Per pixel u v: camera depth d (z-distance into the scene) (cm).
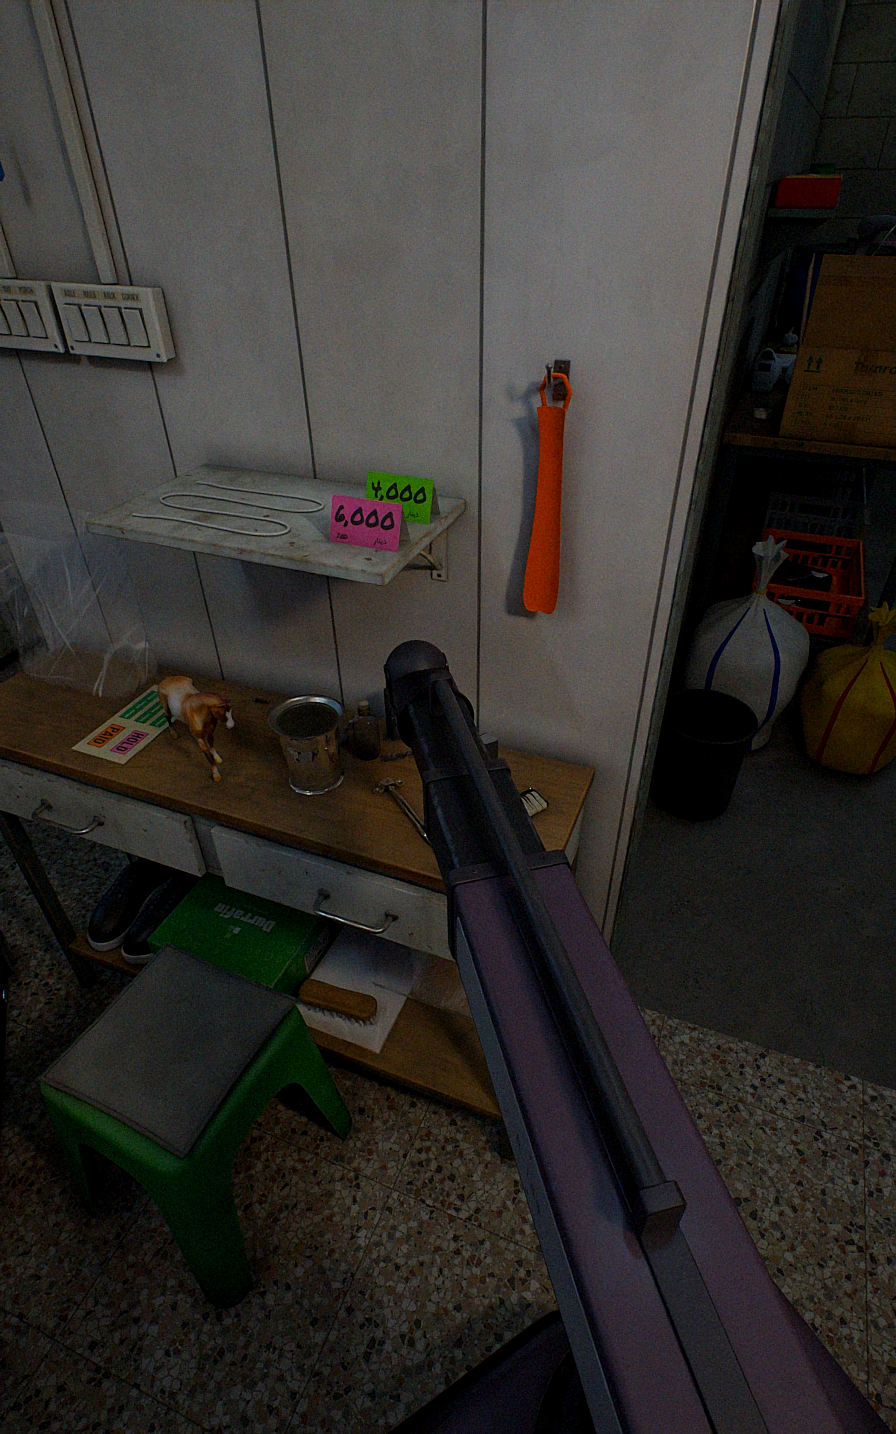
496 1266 130.2
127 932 160.4
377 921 111.3
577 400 89.7
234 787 115.6
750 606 224.1
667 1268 37.2
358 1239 133.5
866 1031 164.8
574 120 74.8
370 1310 125.3
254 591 125.8
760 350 324.2
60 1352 121.0
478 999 53.1
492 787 61.9
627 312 82.6
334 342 96.6
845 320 202.1
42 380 117.3
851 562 290.5
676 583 98.0
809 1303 125.8
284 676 134.6
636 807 121.2
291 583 121.9
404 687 82.3
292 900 116.7
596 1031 44.5
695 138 72.2
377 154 82.9
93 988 174.0
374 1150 145.4
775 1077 156.7
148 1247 132.6
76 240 101.9
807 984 174.2
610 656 107.7
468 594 110.6
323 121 83.0
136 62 86.6
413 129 80.3
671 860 205.0
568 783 116.0
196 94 86.2
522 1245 132.7
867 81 372.0
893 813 219.3
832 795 225.5
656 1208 36.9
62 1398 116.5
